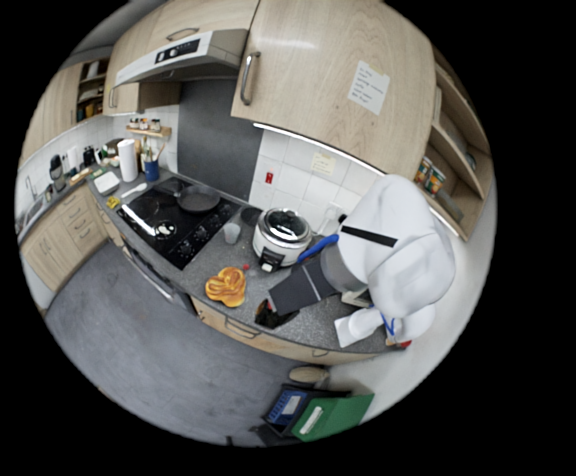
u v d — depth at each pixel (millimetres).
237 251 691
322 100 316
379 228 93
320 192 770
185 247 606
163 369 588
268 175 824
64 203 639
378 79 213
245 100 369
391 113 245
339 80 267
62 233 632
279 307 184
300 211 868
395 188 89
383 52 150
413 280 52
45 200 417
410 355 184
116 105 613
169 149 1034
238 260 655
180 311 1101
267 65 312
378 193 103
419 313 111
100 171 907
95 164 1032
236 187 959
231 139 818
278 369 808
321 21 168
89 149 909
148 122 992
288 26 214
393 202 87
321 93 306
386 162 315
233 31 220
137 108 563
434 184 302
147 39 308
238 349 939
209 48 214
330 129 346
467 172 149
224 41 228
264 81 342
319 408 207
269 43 268
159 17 209
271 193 887
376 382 219
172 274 529
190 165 1022
